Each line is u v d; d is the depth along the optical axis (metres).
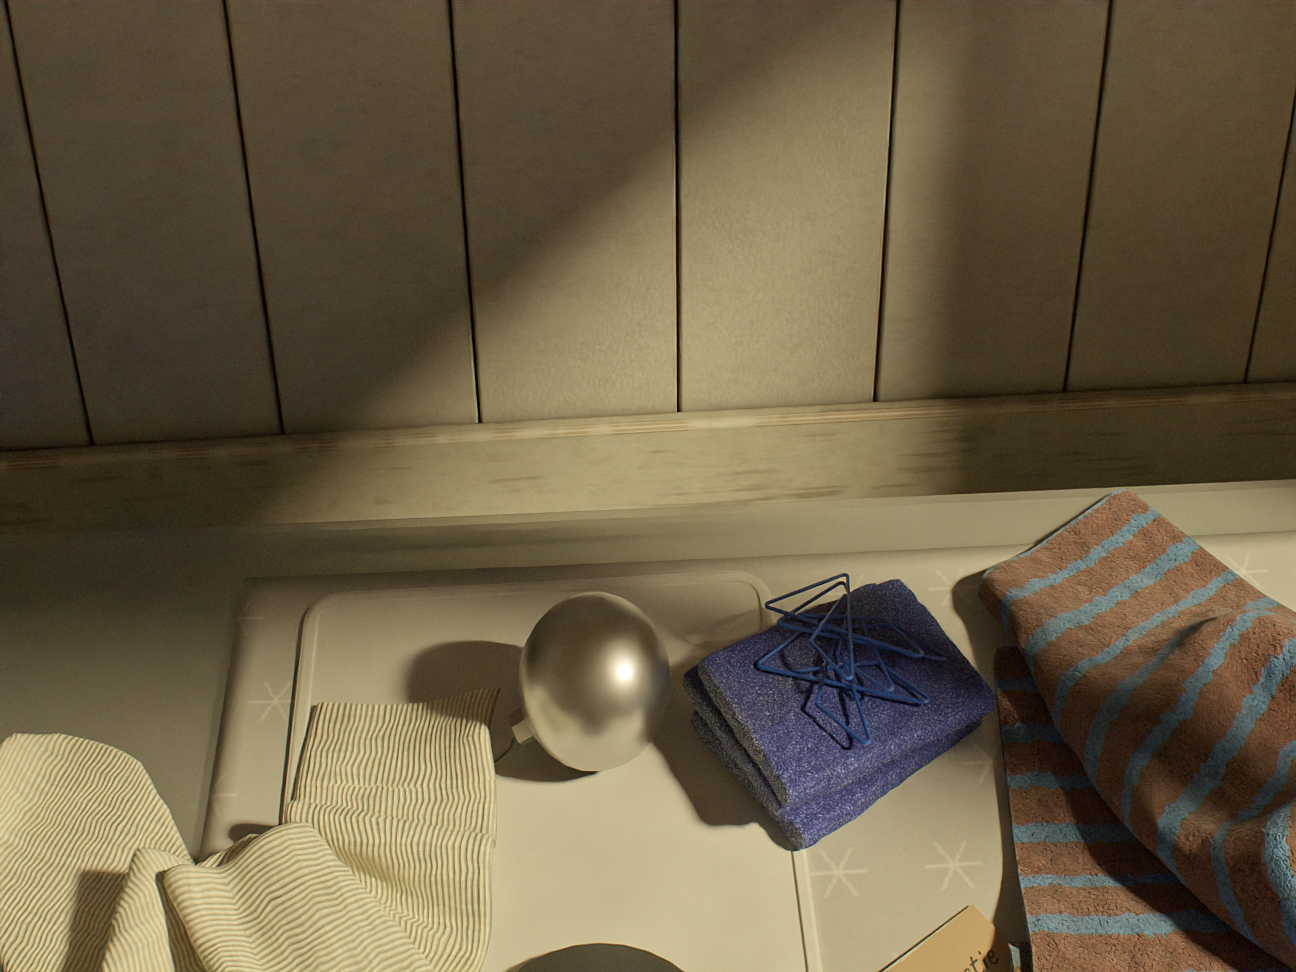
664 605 0.772
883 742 0.675
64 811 0.693
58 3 0.819
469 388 0.953
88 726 0.946
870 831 0.686
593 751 0.676
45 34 0.827
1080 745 0.692
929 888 0.665
